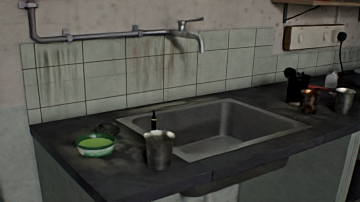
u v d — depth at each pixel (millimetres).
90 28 1226
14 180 1246
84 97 1283
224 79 1615
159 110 1375
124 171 920
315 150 1505
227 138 1509
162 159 914
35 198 1312
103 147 972
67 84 1233
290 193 1658
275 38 1727
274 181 1723
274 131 1338
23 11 1090
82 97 1279
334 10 1911
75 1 1168
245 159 997
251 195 1869
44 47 1150
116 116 1304
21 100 1176
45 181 1218
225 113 1501
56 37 1134
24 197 1287
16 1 1068
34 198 1310
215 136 1515
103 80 1302
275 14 1677
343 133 1240
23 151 1233
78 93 1266
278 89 1691
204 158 997
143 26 1332
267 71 1750
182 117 1395
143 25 1331
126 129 1189
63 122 1236
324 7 1857
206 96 1559
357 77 1721
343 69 2107
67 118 1273
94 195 841
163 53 1402
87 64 1250
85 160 972
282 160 1251
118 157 994
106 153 992
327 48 1978
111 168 933
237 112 1474
